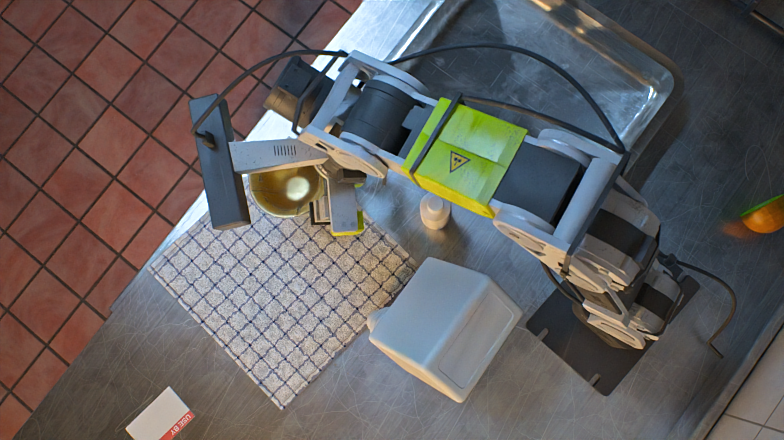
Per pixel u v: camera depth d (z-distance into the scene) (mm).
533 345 820
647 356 809
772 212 775
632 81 865
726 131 848
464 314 671
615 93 864
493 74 878
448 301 696
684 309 816
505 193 484
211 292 852
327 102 563
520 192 481
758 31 889
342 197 700
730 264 821
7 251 1821
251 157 625
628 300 634
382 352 830
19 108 1888
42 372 1761
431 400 817
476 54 884
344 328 833
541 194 475
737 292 815
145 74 1880
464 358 677
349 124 539
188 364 842
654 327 658
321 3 1882
